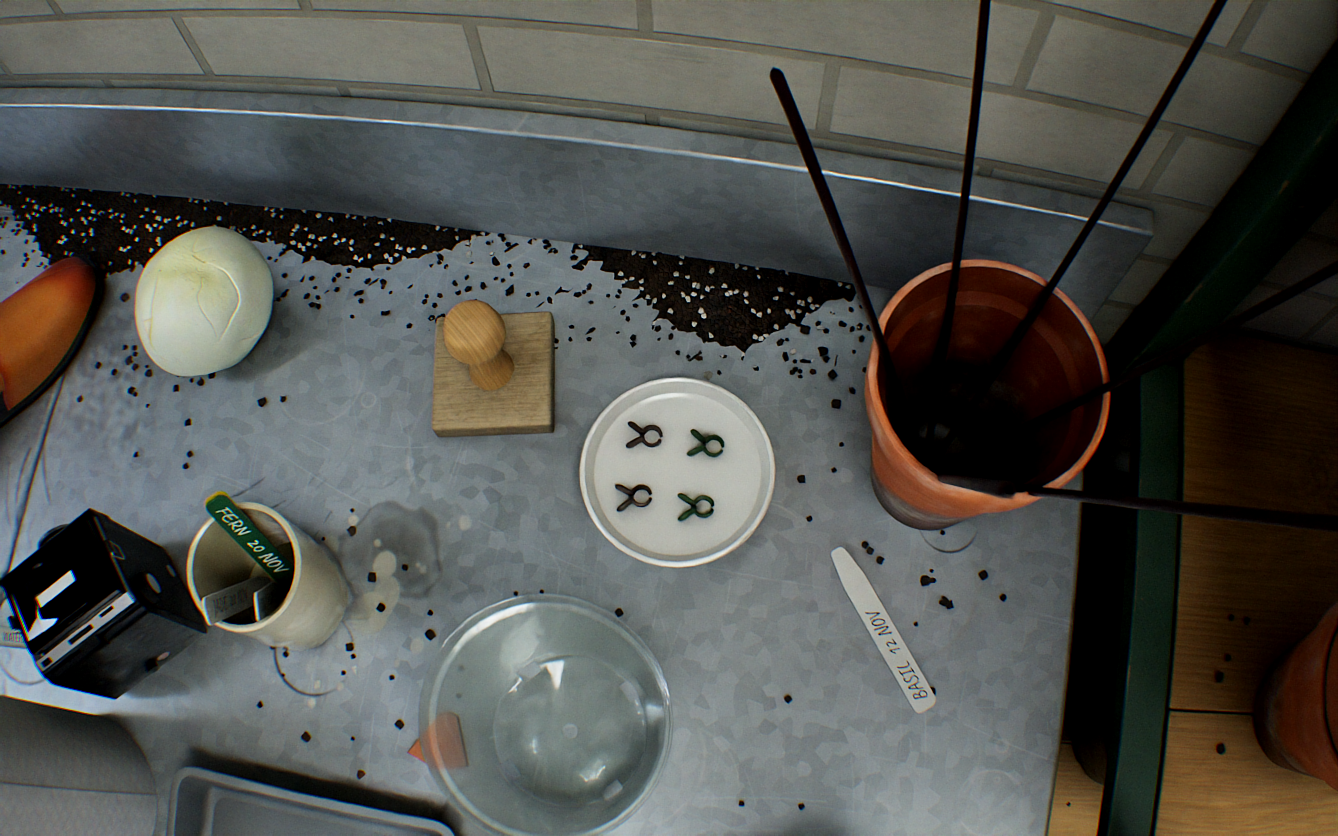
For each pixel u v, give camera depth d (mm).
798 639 674
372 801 641
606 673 670
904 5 512
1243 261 584
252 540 628
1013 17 501
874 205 660
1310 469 699
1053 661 660
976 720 649
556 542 703
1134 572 681
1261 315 717
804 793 637
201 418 743
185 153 739
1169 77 509
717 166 652
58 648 566
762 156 644
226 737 656
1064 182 626
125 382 757
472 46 610
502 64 623
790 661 669
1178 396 726
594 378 745
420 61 631
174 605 644
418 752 644
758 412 732
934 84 568
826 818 630
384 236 790
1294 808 606
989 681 658
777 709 658
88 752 571
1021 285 570
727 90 612
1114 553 1062
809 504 707
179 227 803
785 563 693
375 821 623
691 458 707
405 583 695
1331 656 508
